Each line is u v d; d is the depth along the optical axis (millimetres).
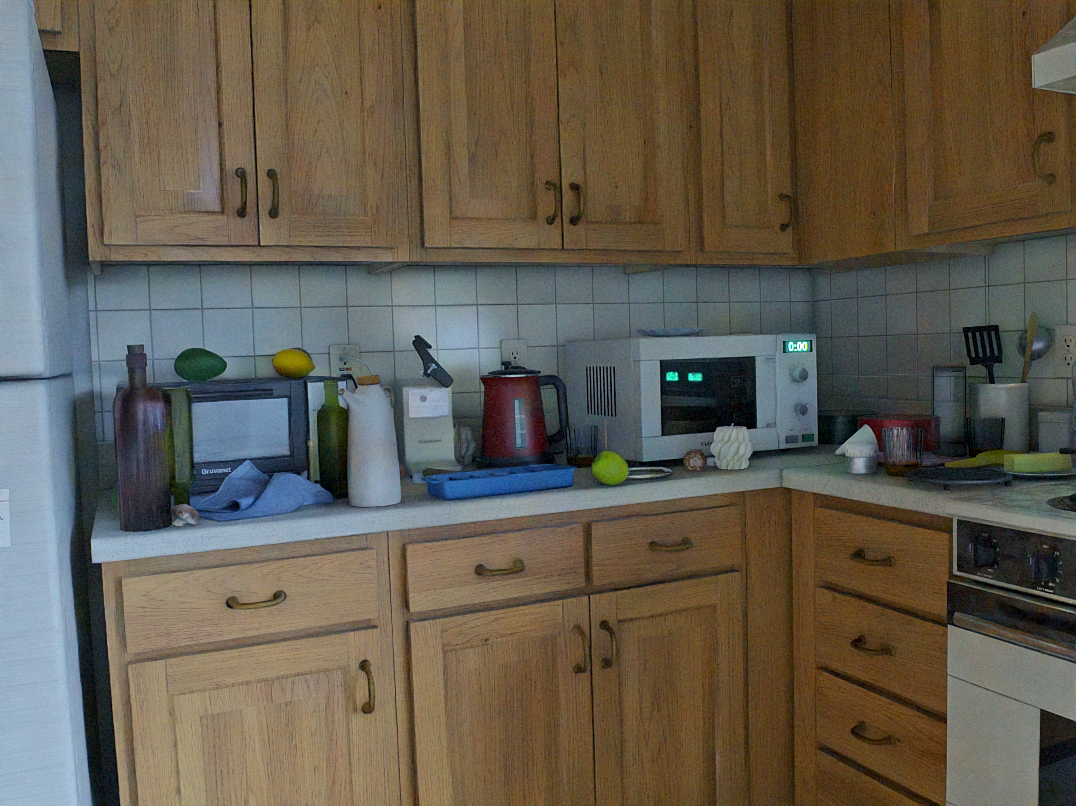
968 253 2168
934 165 1939
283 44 1807
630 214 2145
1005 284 2154
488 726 1709
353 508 1638
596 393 2208
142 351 1488
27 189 1203
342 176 1864
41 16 1627
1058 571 1349
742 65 2254
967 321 2259
